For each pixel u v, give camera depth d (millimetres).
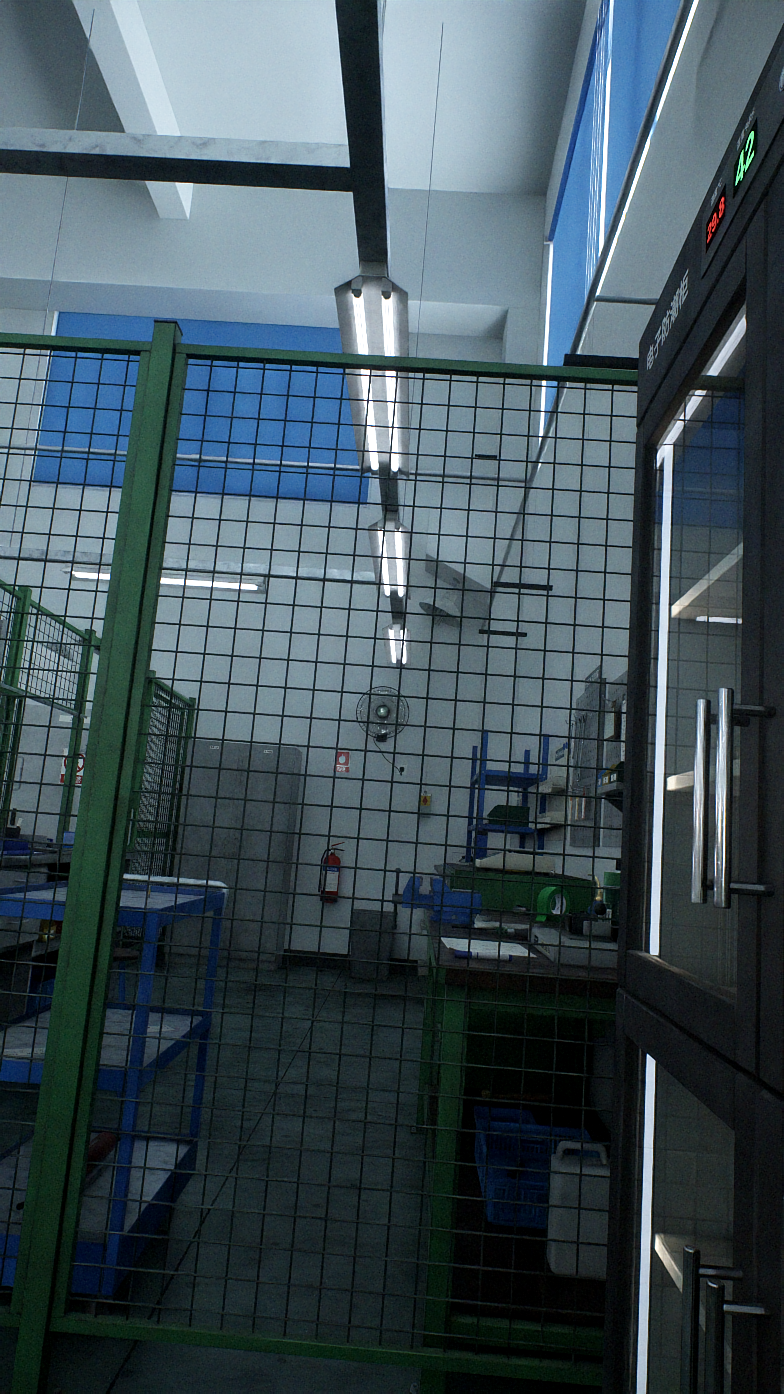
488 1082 3534
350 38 1715
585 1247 1953
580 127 6185
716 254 887
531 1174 2516
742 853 698
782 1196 584
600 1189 1972
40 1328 1646
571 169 6519
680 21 1826
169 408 1962
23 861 3582
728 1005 705
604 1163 2021
